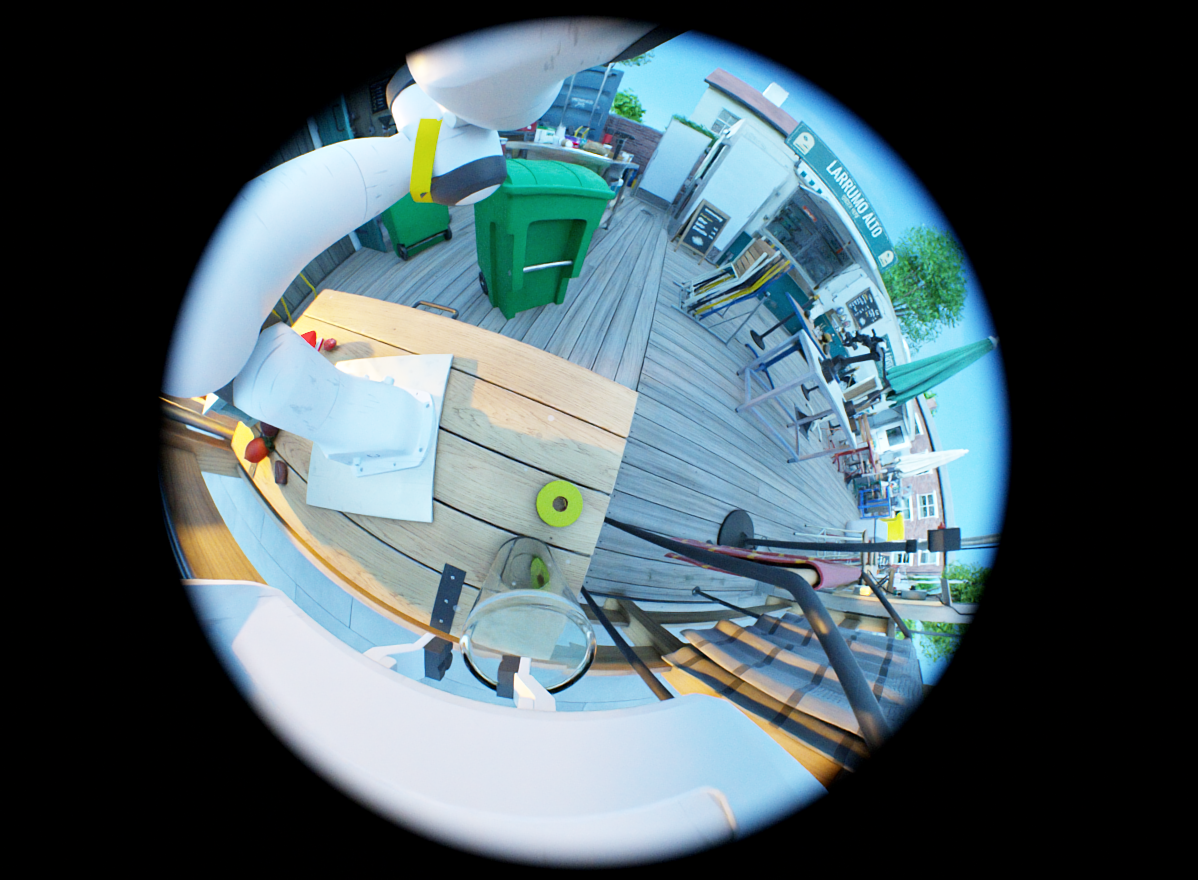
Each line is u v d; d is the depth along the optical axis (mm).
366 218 85
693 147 1299
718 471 1243
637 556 995
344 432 183
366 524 247
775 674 147
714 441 1293
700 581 1020
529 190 403
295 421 109
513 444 362
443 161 79
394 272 961
